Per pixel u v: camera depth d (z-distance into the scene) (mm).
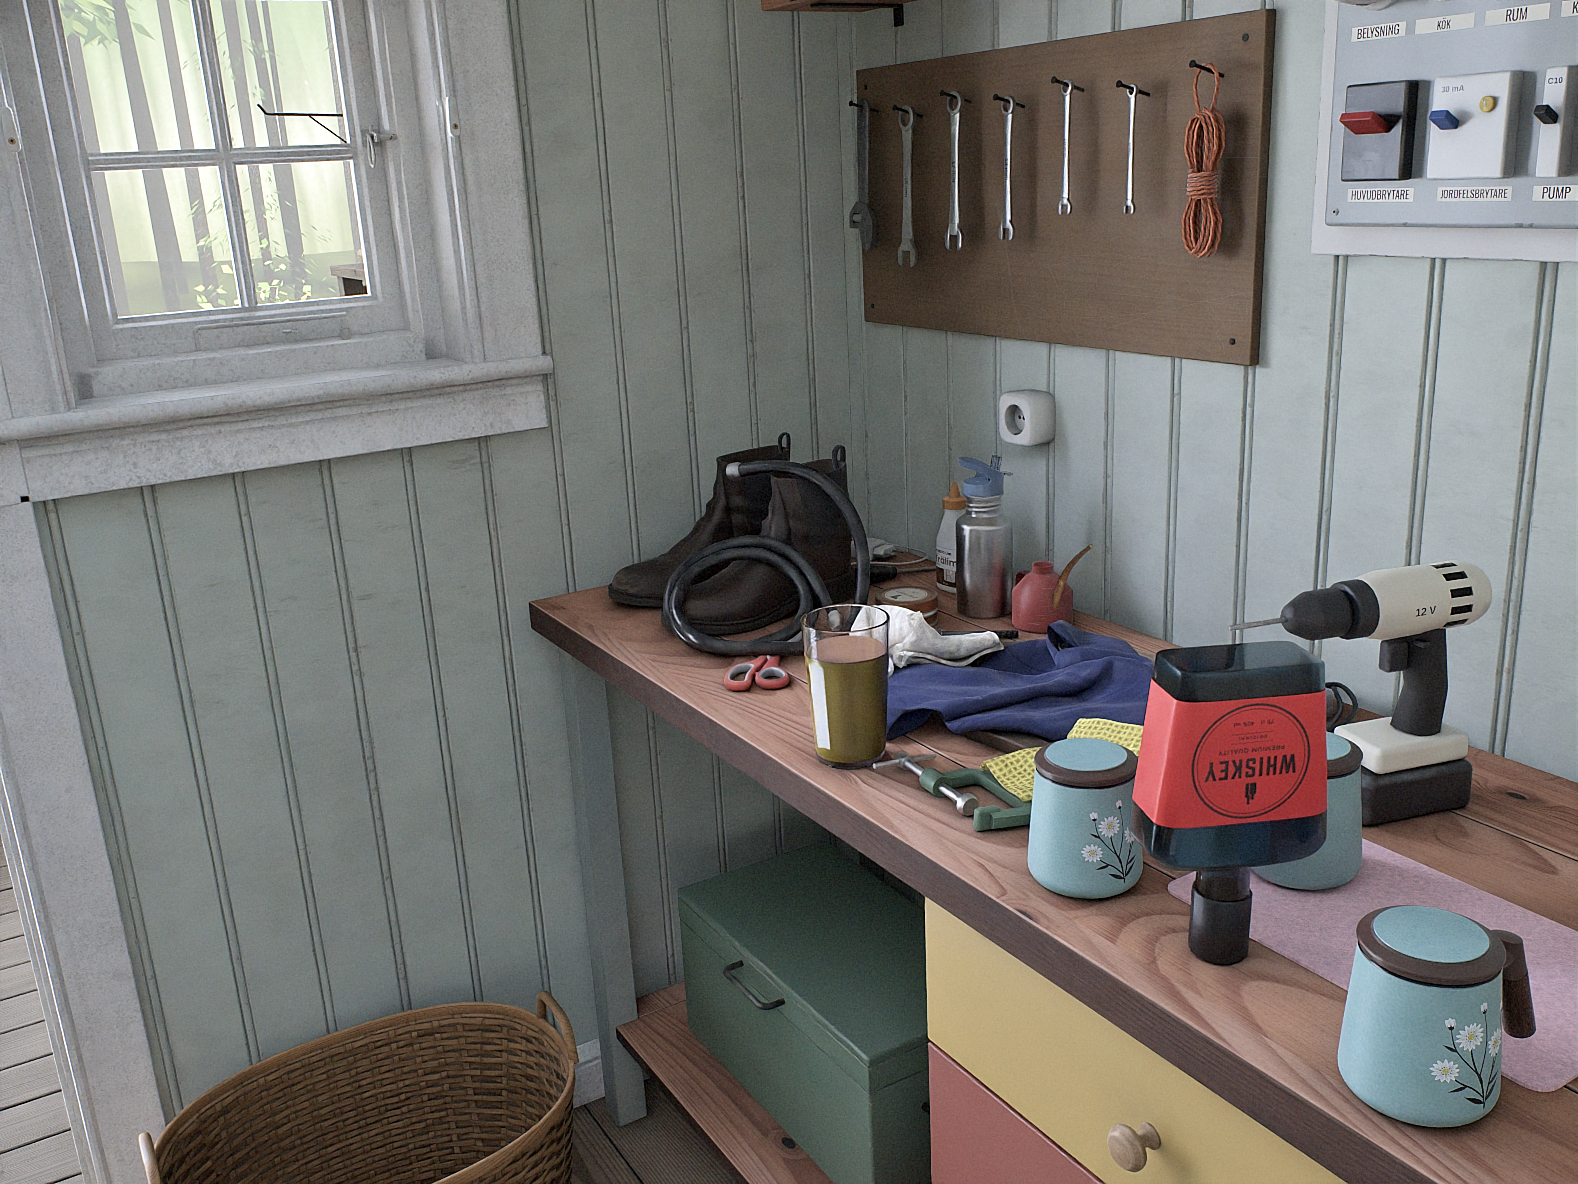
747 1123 1897
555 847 2120
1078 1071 1081
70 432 1622
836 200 2119
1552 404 1239
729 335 2075
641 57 1907
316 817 1912
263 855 1886
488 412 1893
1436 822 1202
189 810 1821
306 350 1846
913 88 1899
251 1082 1877
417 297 1914
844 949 1863
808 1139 1818
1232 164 1466
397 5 1807
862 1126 1678
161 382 1763
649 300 1995
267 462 1754
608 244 1945
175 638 1763
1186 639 1681
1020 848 1195
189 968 1868
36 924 1743
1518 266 1240
